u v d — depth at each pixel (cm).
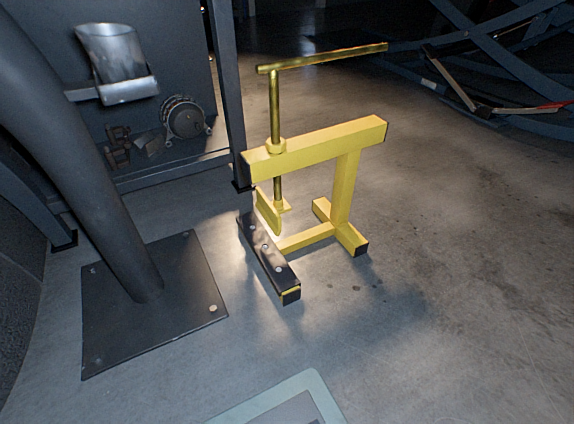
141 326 73.1
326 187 112.2
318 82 184.9
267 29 284.1
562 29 152.2
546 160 122.2
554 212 100.8
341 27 286.2
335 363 67.6
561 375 66.6
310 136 69.0
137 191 112.3
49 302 79.4
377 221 99.1
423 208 103.2
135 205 106.7
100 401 62.7
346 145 71.1
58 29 86.3
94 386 64.6
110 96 43.1
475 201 105.4
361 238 88.0
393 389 63.3
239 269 86.2
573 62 187.8
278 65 53.3
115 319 74.3
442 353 68.5
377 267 86.1
